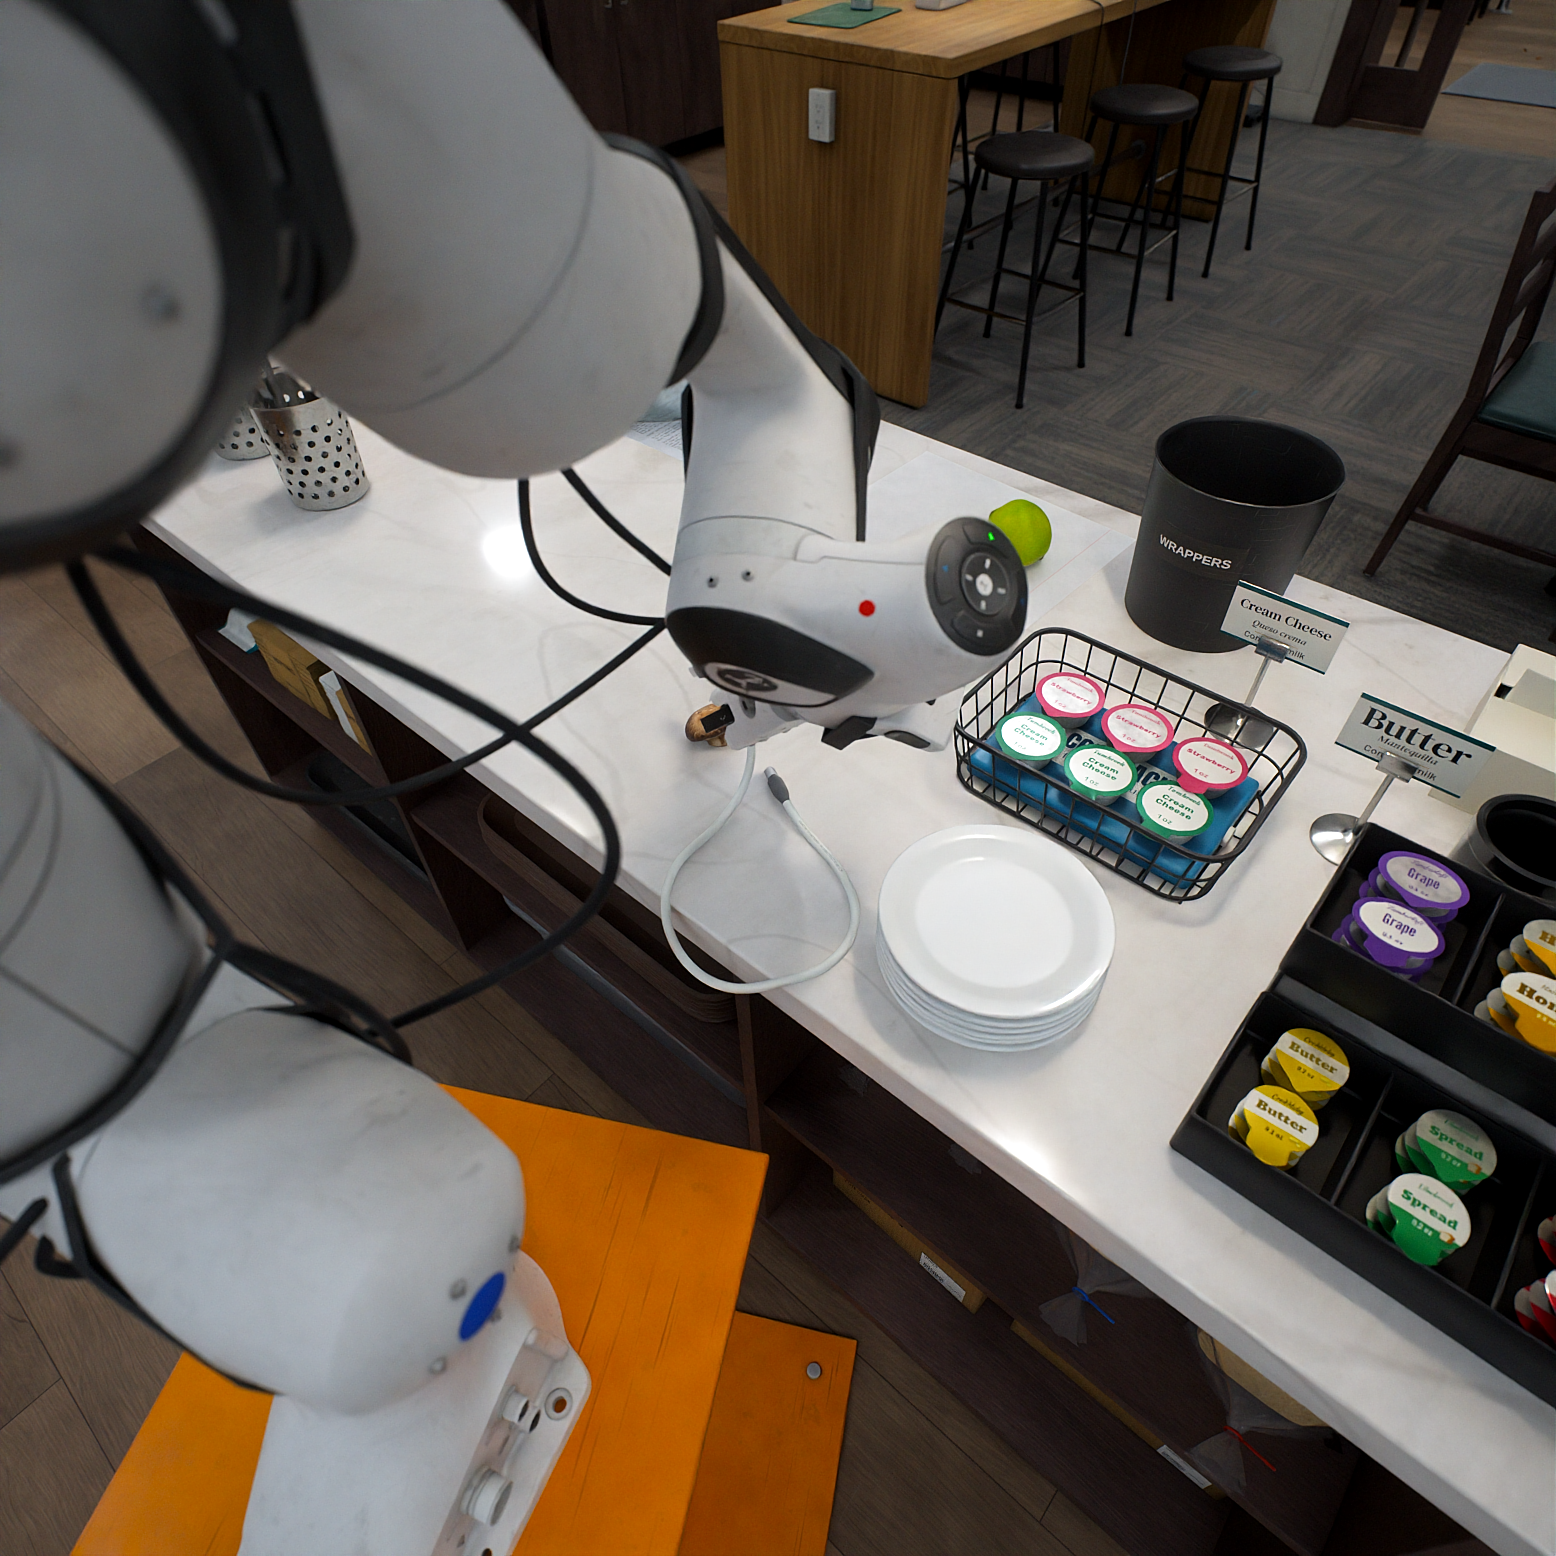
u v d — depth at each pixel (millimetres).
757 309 418
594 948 1208
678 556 496
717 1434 1248
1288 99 5162
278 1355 303
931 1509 1201
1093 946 671
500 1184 344
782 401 477
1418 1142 585
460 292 241
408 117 211
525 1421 563
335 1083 342
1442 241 3992
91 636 2418
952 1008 648
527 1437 583
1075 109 4278
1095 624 998
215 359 155
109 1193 321
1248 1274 580
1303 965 621
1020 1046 663
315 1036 366
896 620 469
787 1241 1302
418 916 1822
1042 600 1027
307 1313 300
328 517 1168
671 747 891
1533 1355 517
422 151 217
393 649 996
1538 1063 547
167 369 146
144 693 308
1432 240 4002
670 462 1237
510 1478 570
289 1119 326
